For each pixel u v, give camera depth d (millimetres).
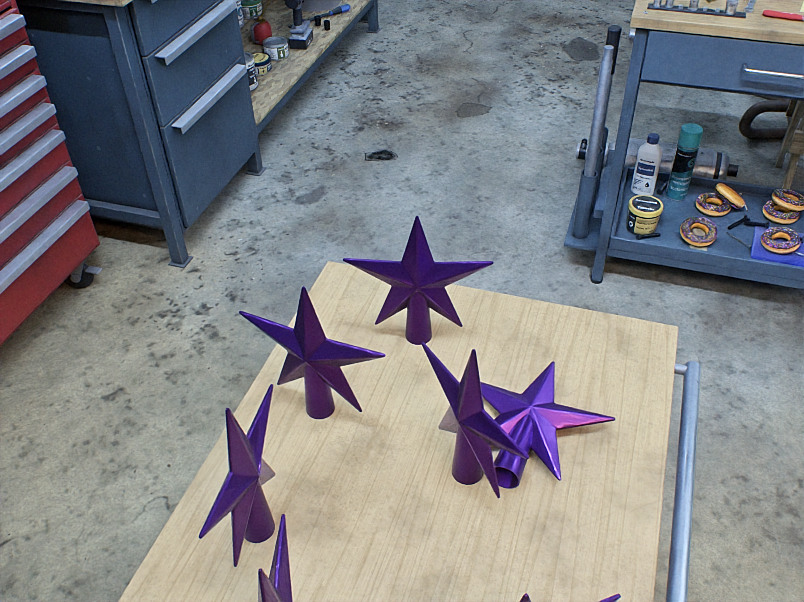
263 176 2945
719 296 2385
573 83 3439
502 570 822
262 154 3062
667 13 1887
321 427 970
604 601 654
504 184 2865
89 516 1863
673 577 866
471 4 4130
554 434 927
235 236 2671
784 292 2391
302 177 2933
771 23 1830
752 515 1820
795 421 2022
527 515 870
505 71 3541
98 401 2132
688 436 1007
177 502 1886
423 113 3272
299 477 915
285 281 2488
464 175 2916
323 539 854
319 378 937
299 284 2476
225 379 2181
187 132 2397
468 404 820
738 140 3053
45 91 2061
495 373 1029
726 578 1706
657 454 927
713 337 2255
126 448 2011
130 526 1840
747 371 2155
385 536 855
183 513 883
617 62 3582
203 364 2226
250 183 2912
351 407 992
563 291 2420
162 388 2162
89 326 2355
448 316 1050
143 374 2203
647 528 854
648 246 2300
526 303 1129
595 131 2182
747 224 2389
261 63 3096
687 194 2527
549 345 1065
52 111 2052
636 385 1008
